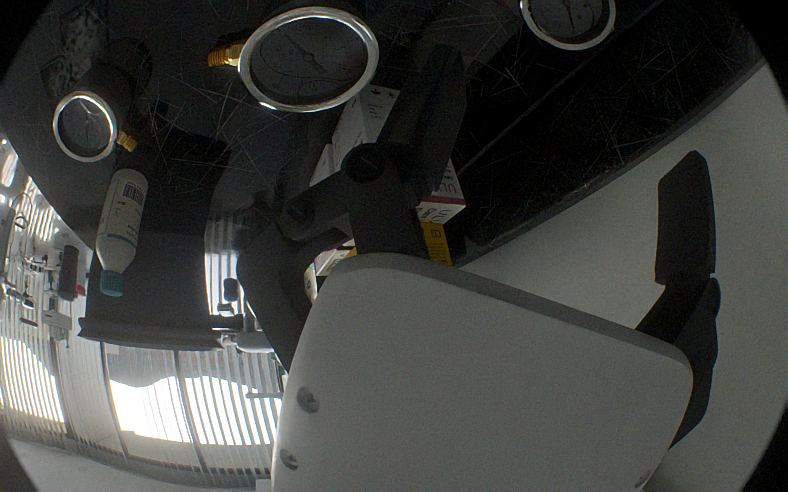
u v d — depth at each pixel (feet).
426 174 0.243
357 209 0.199
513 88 0.560
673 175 0.172
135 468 4.410
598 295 0.557
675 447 0.210
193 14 0.223
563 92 0.522
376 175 0.209
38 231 2.561
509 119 0.678
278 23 0.258
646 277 0.429
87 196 0.475
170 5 0.173
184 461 7.714
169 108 0.403
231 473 6.877
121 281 0.467
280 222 0.237
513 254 0.824
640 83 0.309
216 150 0.594
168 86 0.348
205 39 0.292
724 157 0.172
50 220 2.748
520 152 0.689
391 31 0.396
